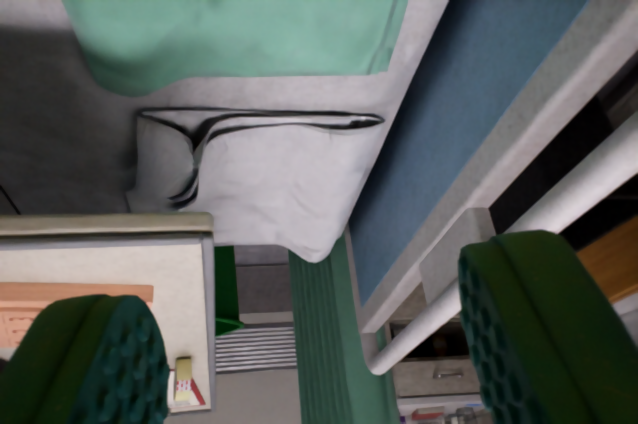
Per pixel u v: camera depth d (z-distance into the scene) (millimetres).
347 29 607
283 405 2567
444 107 675
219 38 600
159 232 426
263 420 2525
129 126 737
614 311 52
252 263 2873
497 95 553
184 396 740
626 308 1805
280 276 2869
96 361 58
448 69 664
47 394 55
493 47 561
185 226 429
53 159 788
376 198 956
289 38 609
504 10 542
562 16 457
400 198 834
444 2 613
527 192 1537
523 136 515
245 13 575
